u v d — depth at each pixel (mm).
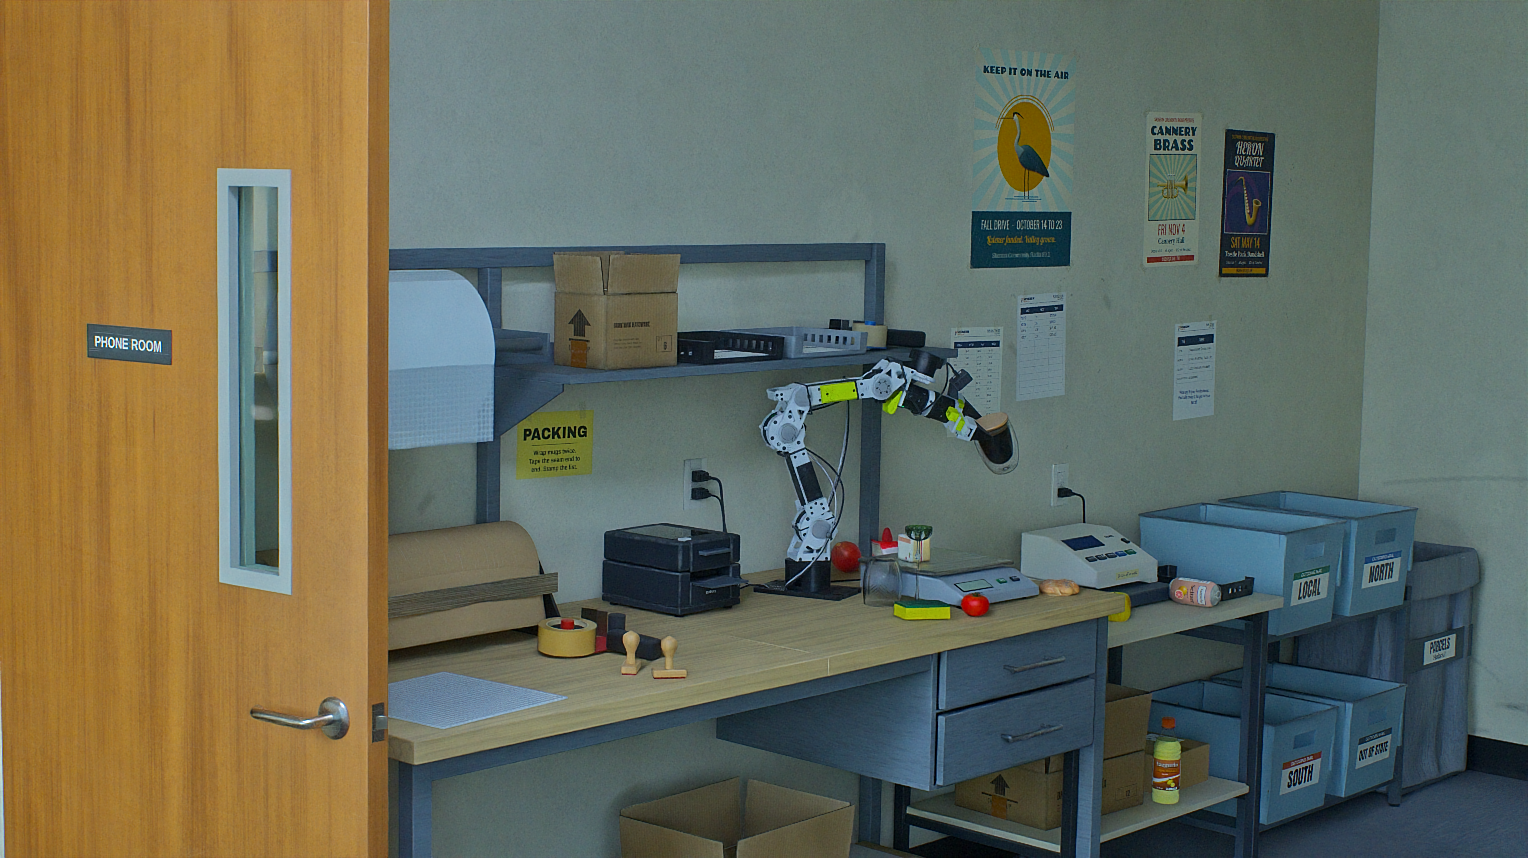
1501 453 7120
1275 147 6915
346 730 3458
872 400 5559
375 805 3463
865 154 5556
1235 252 6800
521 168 4773
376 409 3401
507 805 4896
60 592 3853
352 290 3386
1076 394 6276
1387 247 7341
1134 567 5838
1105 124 6267
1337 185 7202
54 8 3749
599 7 4891
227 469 3575
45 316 3822
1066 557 5783
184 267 3604
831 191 5478
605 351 4632
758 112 5273
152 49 3612
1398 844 6407
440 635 4338
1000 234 5968
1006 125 5947
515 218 4773
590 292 4651
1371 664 6895
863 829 5665
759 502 5389
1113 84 6278
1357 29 7211
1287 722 6202
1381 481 7409
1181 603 5826
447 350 4187
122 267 3694
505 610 4458
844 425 5585
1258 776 6006
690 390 5190
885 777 4836
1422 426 7297
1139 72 6363
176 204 3605
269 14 3448
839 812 4797
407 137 4552
